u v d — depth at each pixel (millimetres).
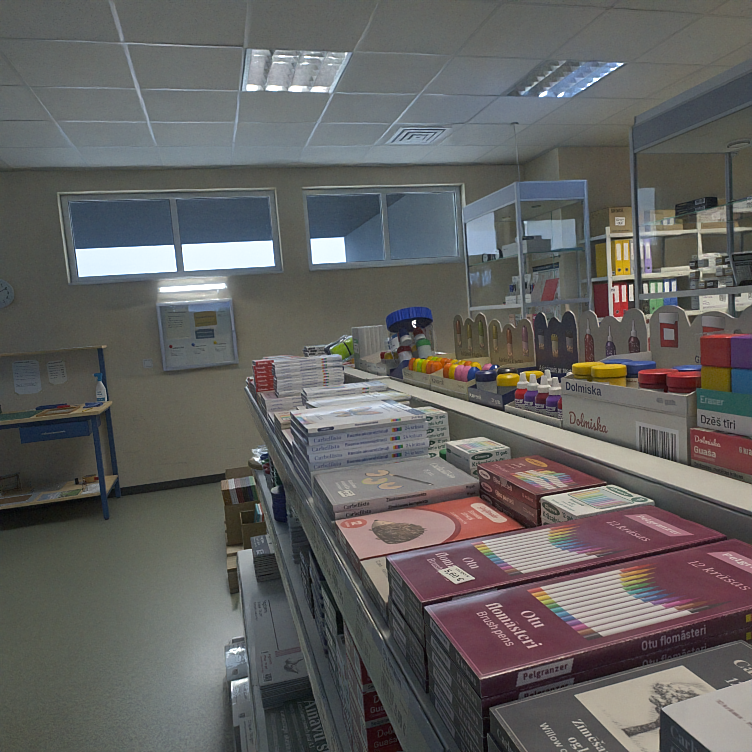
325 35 3101
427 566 453
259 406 1826
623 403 700
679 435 620
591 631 348
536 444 776
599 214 5550
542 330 1133
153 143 4646
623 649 335
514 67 3721
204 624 3008
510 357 1267
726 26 3376
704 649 338
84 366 5361
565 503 577
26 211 5149
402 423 895
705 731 195
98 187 5285
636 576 411
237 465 5787
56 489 5045
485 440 874
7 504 4705
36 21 2742
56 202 5205
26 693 2539
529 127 5024
